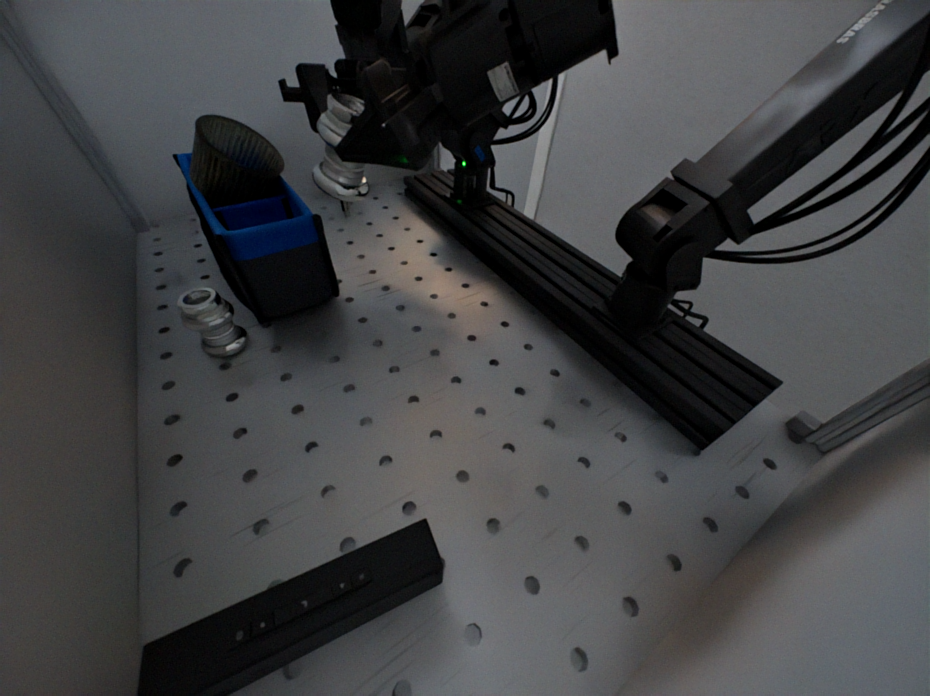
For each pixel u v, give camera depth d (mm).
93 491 243
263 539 272
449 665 227
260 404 357
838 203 562
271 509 287
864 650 116
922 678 95
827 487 267
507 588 258
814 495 272
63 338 281
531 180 1126
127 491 278
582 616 249
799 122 264
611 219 932
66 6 422
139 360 388
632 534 290
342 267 535
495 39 197
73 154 457
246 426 339
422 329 448
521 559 272
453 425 352
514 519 293
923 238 502
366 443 333
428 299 492
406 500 299
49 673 167
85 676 183
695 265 327
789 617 161
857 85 248
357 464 318
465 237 588
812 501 264
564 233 1095
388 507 294
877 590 135
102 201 485
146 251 535
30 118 384
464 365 409
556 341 447
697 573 272
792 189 603
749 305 723
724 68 624
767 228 291
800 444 360
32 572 179
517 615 248
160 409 346
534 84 220
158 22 467
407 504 303
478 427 352
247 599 199
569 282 471
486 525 288
